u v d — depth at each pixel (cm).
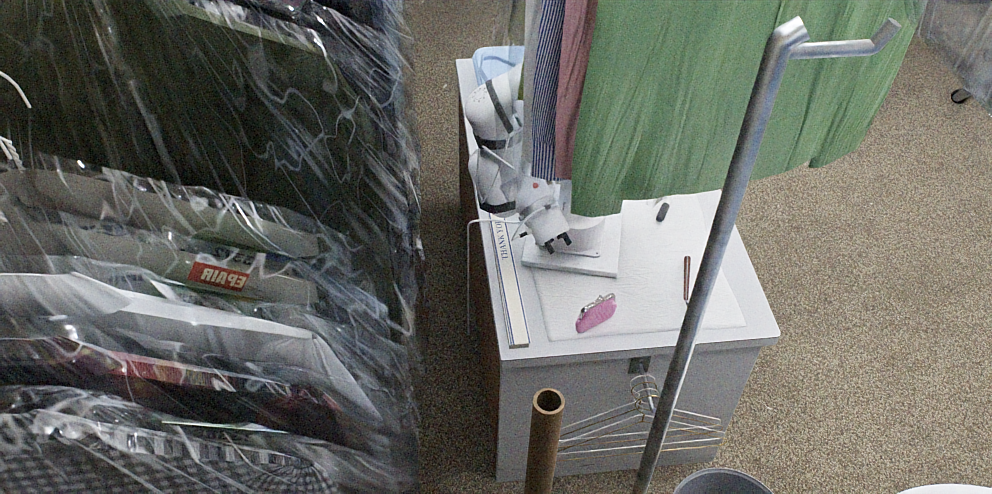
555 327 171.0
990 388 226.0
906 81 314.1
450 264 250.9
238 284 64.4
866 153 287.2
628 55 96.2
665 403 82.1
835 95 112.5
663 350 169.6
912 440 215.2
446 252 254.0
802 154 119.3
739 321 172.9
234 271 63.2
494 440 201.5
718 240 65.0
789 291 246.7
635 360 172.7
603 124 102.0
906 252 257.7
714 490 184.4
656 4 91.5
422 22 333.1
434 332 234.5
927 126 297.2
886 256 256.4
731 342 170.3
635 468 208.3
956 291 247.9
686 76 99.9
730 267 182.6
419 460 208.9
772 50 52.6
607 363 172.8
